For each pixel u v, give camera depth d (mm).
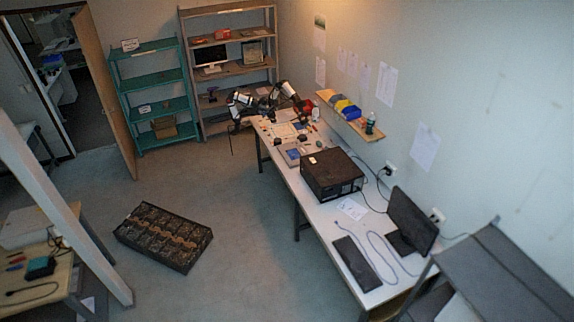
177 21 3694
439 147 1875
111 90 3517
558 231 1228
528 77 1210
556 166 1183
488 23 1317
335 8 2553
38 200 1535
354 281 1859
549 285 1254
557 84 1100
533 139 1261
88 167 3915
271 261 2868
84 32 2698
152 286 2593
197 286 2626
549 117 1166
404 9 1815
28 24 9008
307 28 3162
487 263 1375
